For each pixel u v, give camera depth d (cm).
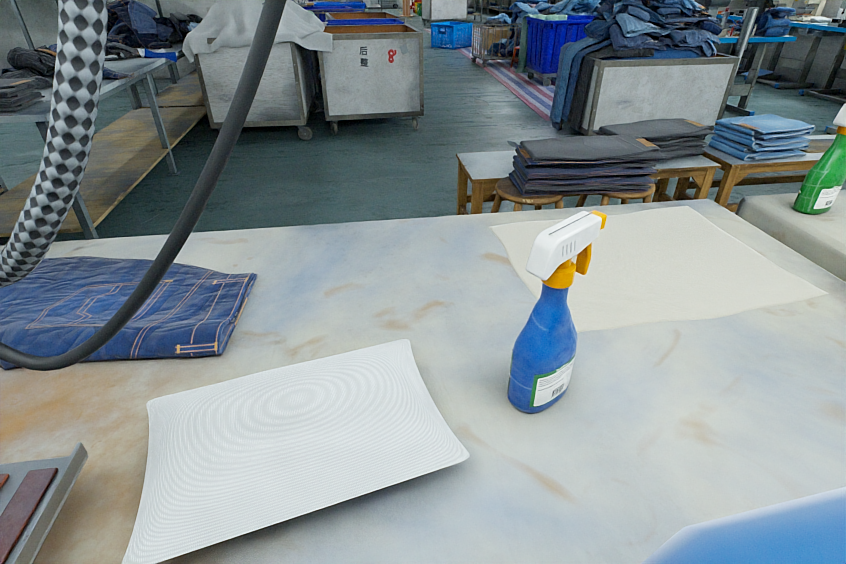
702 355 63.5
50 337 62.6
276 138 438.3
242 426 43.6
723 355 63.5
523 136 443.0
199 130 460.7
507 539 42.9
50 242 20.7
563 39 606.4
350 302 73.7
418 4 1677.3
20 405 56.2
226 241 90.5
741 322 69.4
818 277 79.7
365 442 43.7
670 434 52.6
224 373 60.7
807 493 46.6
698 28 380.3
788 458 50.0
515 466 49.2
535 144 198.9
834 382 59.3
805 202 99.4
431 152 403.8
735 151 254.6
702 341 65.9
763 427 53.4
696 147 251.6
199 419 45.0
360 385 48.2
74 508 45.4
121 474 48.5
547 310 49.6
